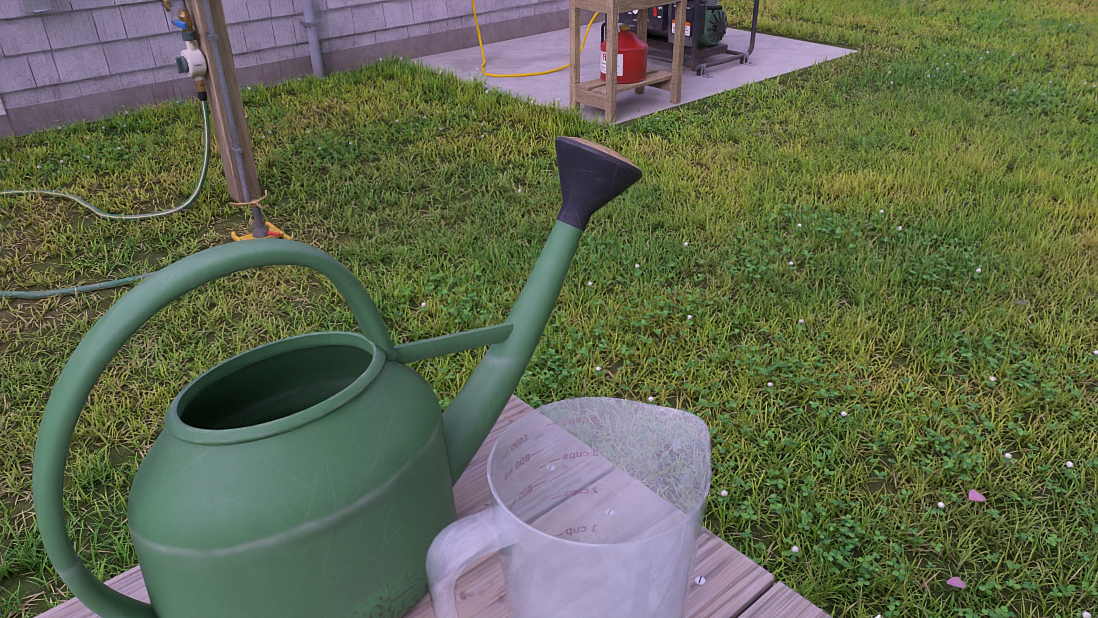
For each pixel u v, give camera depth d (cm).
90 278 255.5
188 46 278.0
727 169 329.7
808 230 275.9
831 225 281.5
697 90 433.0
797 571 149.6
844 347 213.2
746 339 218.8
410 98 423.7
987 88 417.6
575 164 53.6
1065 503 161.9
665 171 327.1
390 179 324.0
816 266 254.4
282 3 440.9
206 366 209.7
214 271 39.3
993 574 143.4
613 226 275.1
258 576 42.6
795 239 272.2
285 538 42.2
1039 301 234.0
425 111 406.6
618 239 272.6
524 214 290.4
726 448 177.8
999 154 334.5
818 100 413.3
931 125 368.9
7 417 193.9
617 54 371.4
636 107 407.5
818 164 329.7
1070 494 163.4
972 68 457.0
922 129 370.6
